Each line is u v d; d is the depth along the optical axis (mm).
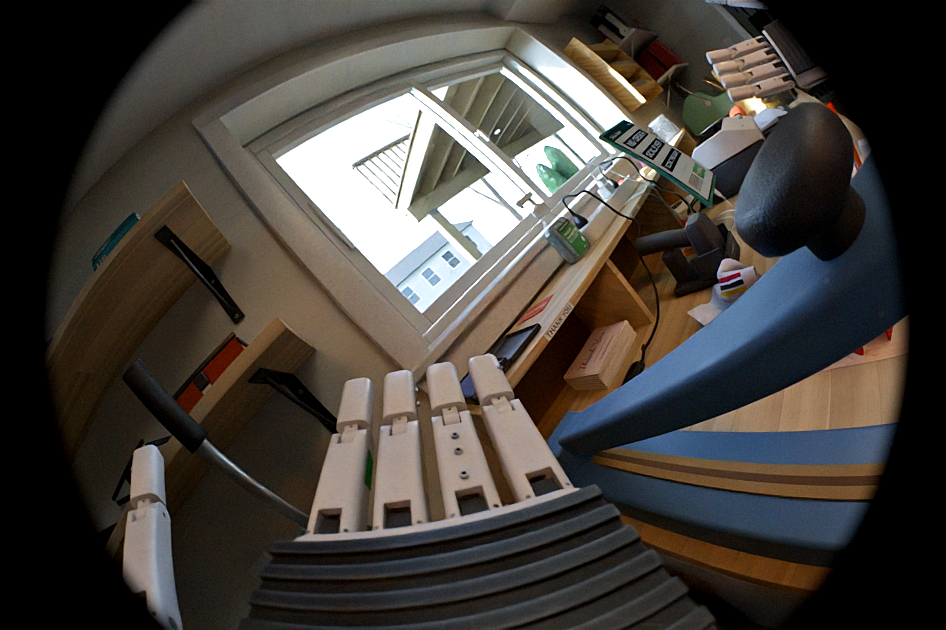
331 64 576
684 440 204
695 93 1083
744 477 132
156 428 320
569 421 306
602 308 550
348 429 107
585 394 494
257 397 354
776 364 64
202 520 318
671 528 178
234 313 417
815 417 139
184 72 325
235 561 321
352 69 650
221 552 315
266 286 451
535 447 86
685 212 705
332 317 486
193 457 255
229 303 416
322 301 484
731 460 153
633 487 211
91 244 284
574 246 538
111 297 220
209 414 234
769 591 98
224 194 440
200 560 290
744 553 121
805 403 156
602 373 452
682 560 177
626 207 585
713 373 88
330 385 463
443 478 79
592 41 1222
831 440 89
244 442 388
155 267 284
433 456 499
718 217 521
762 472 123
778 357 62
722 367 84
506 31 931
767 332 63
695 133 1267
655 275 605
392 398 118
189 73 340
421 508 70
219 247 403
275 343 282
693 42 1171
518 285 611
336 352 478
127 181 335
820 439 97
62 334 141
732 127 415
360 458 90
